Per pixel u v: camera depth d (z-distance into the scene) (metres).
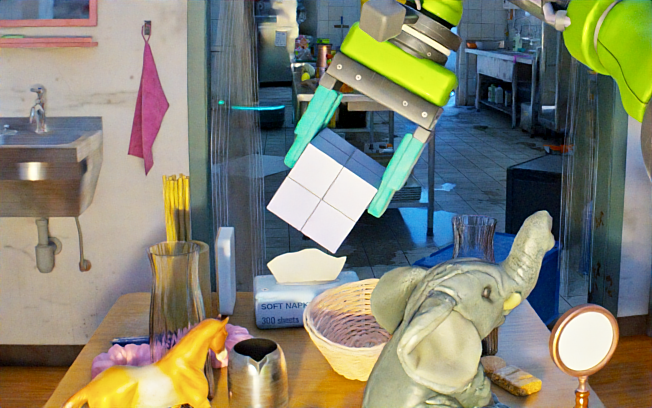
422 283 0.892
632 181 3.061
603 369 2.815
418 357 0.824
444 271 0.880
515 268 0.902
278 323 1.215
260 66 13.709
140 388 0.758
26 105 2.453
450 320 0.847
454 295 0.861
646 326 3.152
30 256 2.511
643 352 2.971
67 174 2.191
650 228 3.107
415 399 0.843
